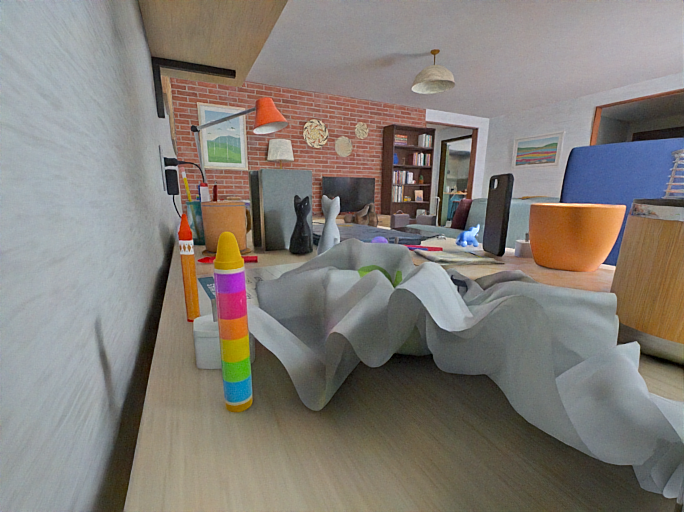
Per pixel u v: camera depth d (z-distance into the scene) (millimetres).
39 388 105
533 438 153
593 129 4818
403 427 160
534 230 499
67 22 173
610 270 482
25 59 119
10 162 101
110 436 176
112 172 248
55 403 115
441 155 7666
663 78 4088
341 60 3641
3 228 94
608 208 431
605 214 433
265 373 207
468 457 142
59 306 127
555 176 5379
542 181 5581
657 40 3132
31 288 106
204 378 201
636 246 231
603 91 4671
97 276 181
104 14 279
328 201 550
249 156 4539
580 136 4991
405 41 3178
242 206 595
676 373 209
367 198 5219
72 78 172
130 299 268
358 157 5305
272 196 624
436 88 3649
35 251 112
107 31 285
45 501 102
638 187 965
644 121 6455
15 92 109
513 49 3342
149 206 478
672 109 5662
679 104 5347
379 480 130
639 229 229
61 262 133
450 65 3767
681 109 5660
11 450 87
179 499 122
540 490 126
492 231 597
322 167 5058
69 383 129
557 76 4103
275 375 205
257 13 615
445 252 600
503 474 133
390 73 4028
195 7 596
